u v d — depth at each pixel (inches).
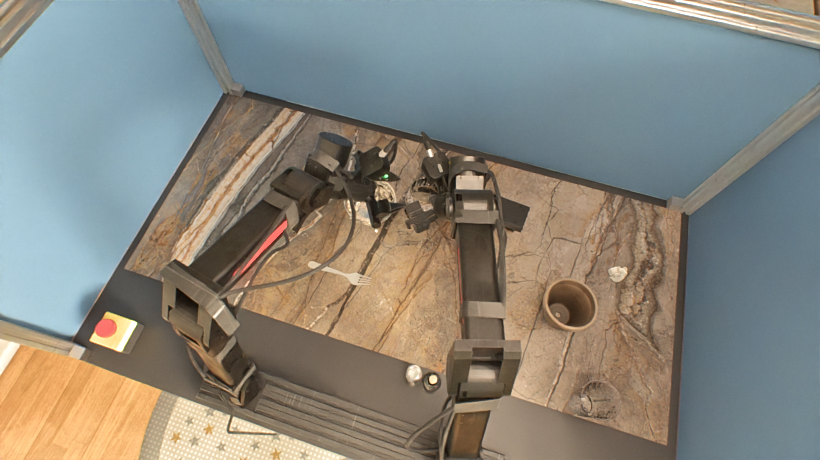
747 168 38.21
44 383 65.99
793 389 27.31
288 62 46.32
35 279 35.30
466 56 38.56
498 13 34.00
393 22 37.76
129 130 40.48
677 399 38.77
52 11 30.70
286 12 40.41
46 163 33.48
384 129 50.70
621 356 40.19
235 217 45.89
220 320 24.36
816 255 28.50
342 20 39.25
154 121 43.21
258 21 42.46
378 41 40.11
